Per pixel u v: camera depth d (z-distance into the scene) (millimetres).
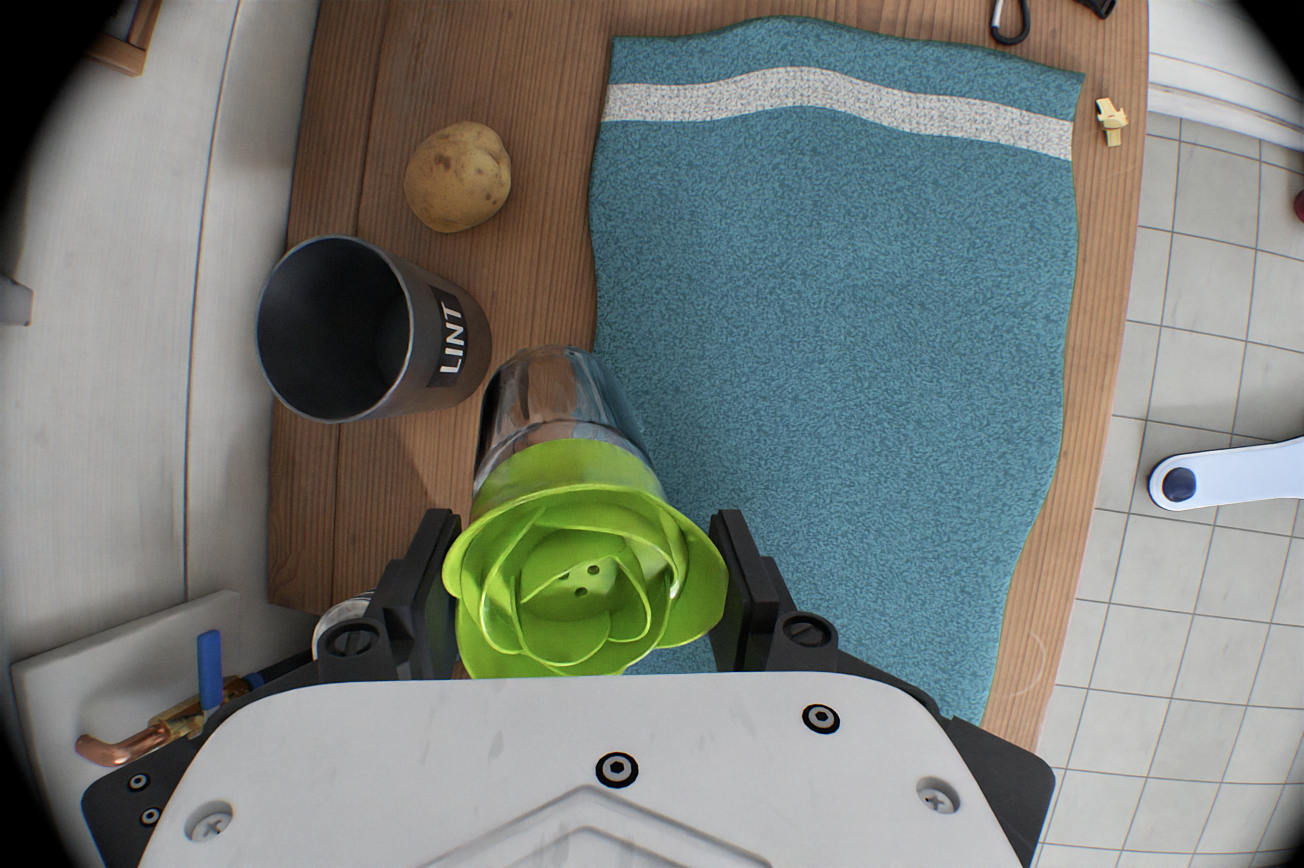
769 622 125
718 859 62
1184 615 1283
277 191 516
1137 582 1293
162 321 428
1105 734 1333
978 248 448
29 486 340
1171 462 1190
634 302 486
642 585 133
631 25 472
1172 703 1304
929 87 440
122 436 408
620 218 482
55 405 353
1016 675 478
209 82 422
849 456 477
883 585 482
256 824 61
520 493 120
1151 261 1226
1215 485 1186
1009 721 482
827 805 69
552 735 75
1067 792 1358
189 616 464
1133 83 421
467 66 494
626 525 128
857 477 477
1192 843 1323
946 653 480
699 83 464
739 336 478
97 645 382
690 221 476
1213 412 1235
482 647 141
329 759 69
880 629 486
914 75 440
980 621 472
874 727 81
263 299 401
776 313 474
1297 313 1183
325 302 455
